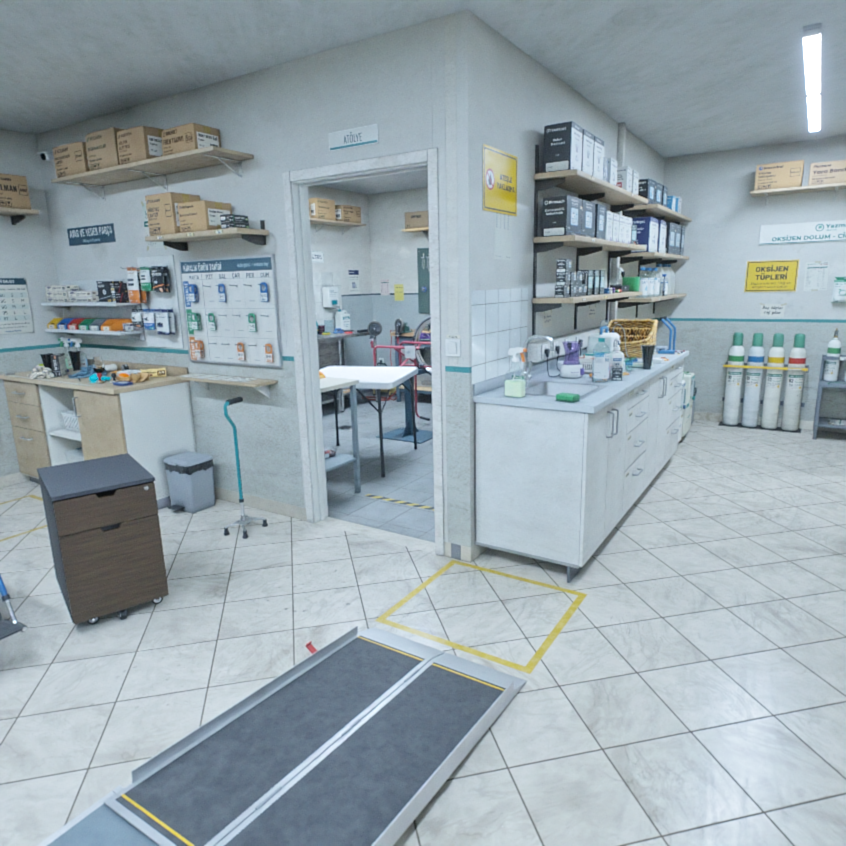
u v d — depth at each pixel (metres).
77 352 4.633
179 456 4.065
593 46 3.099
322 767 1.760
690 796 1.746
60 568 2.678
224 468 4.188
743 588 2.897
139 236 4.177
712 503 3.989
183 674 2.347
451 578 3.056
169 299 4.118
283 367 3.684
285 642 2.541
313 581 3.059
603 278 4.052
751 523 3.653
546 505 2.961
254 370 3.828
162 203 3.620
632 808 1.710
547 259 3.705
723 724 2.023
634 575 3.045
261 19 2.699
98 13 2.611
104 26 2.740
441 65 2.757
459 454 3.126
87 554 2.589
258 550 3.434
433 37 2.751
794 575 3.012
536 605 2.784
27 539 3.665
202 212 3.462
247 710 2.012
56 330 4.642
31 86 3.520
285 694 2.101
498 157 3.016
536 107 3.346
